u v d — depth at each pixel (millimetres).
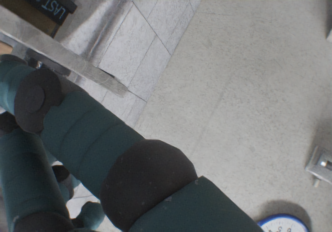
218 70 1032
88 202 142
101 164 57
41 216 57
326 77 905
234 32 1036
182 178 55
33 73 68
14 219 56
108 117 64
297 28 964
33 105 66
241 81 1000
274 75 967
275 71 968
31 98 66
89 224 130
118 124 65
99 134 60
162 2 839
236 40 1029
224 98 1009
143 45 867
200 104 1032
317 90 910
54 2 429
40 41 263
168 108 1064
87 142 59
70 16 528
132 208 52
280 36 980
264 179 922
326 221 825
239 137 972
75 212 962
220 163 977
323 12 938
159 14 860
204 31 1072
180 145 1029
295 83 939
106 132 61
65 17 470
